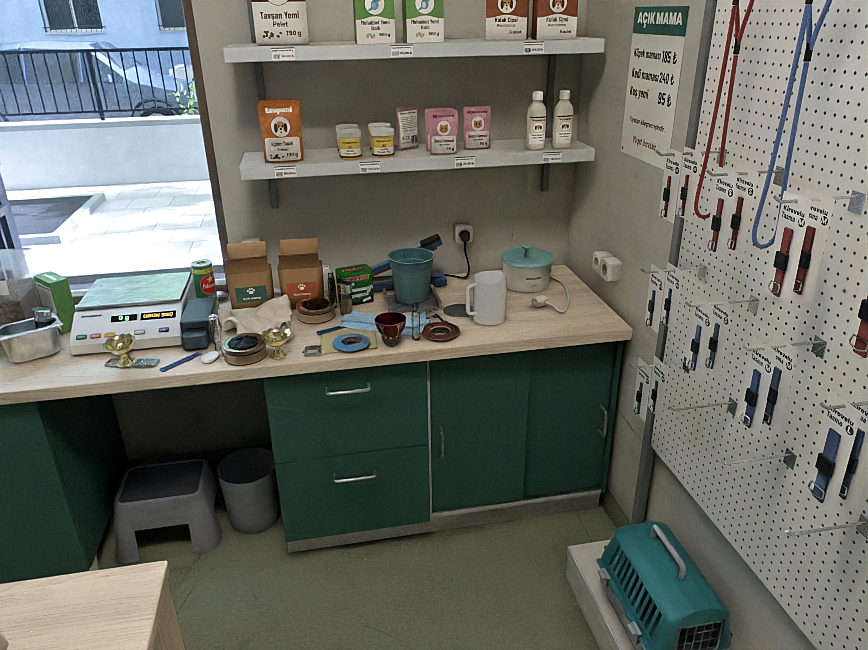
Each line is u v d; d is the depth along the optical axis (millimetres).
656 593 1671
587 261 2473
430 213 2480
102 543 2386
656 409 1822
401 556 2310
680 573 1674
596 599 1960
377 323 1966
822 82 1234
